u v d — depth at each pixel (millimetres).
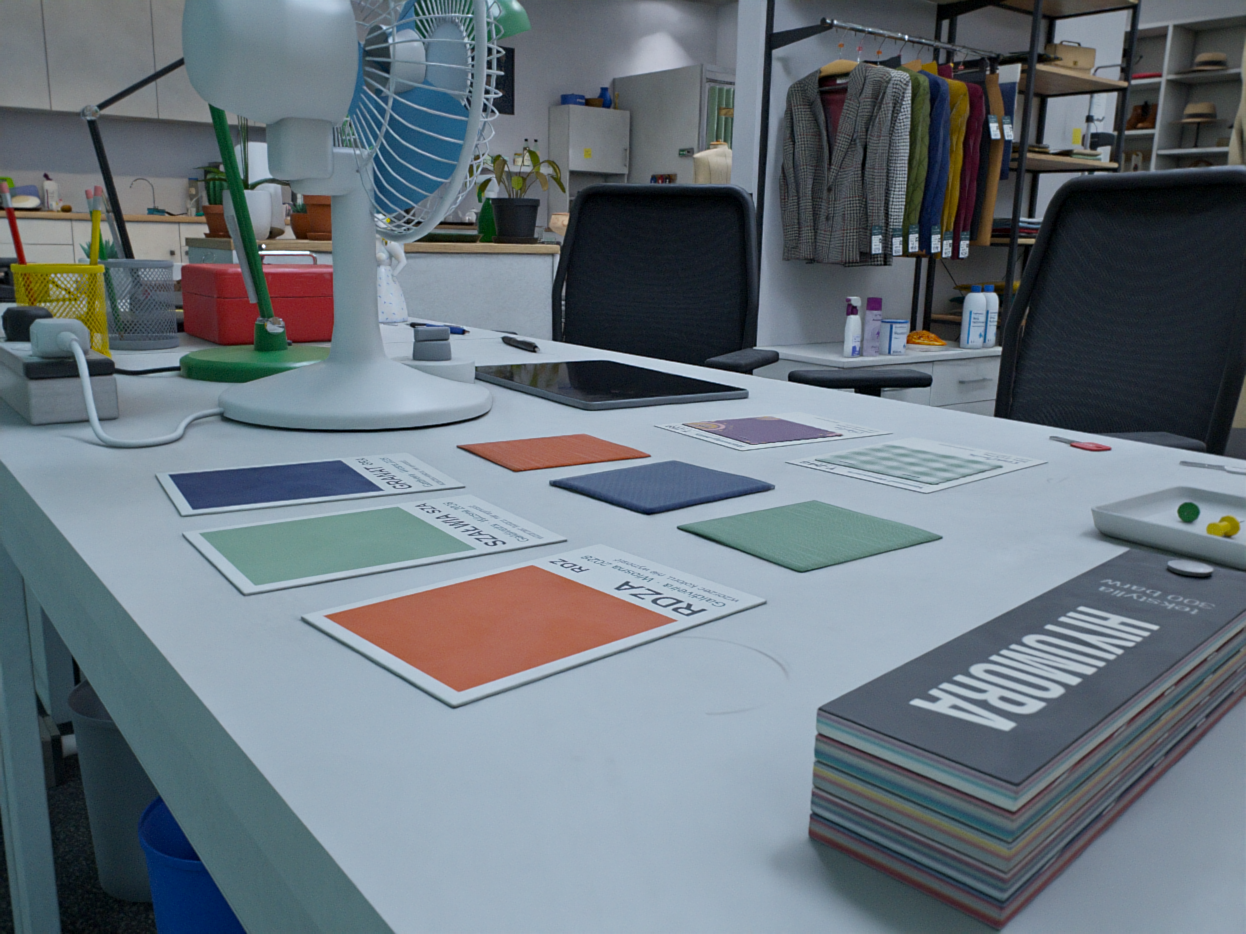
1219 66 6023
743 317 2160
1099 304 1549
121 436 719
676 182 8475
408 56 793
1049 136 5082
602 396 897
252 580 432
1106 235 1548
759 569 468
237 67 710
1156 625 313
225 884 468
